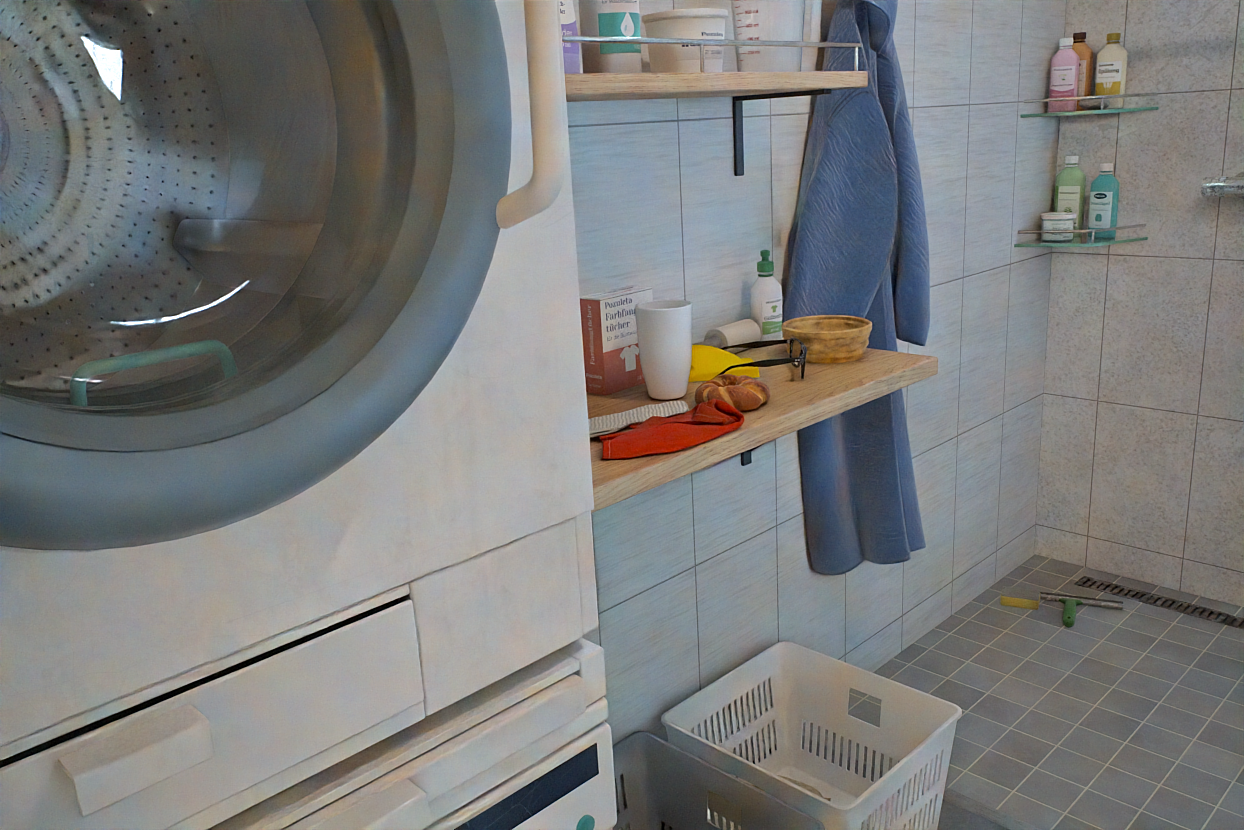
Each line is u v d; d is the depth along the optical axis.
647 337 1.478
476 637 0.729
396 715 0.690
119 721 0.554
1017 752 2.103
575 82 1.230
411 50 0.590
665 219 1.697
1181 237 2.548
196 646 0.580
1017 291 2.675
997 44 2.394
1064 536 2.949
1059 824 1.886
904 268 2.019
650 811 1.805
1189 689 2.290
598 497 1.169
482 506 0.712
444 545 0.694
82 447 0.483
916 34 2.144
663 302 1.535
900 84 1.934
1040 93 2.590
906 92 2.152
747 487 1.974
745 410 1.437
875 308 1.984
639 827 1.809
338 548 0.636
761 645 2.093
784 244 1.936
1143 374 2.689
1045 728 2.179
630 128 1.609
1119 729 2.160
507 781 0.773
